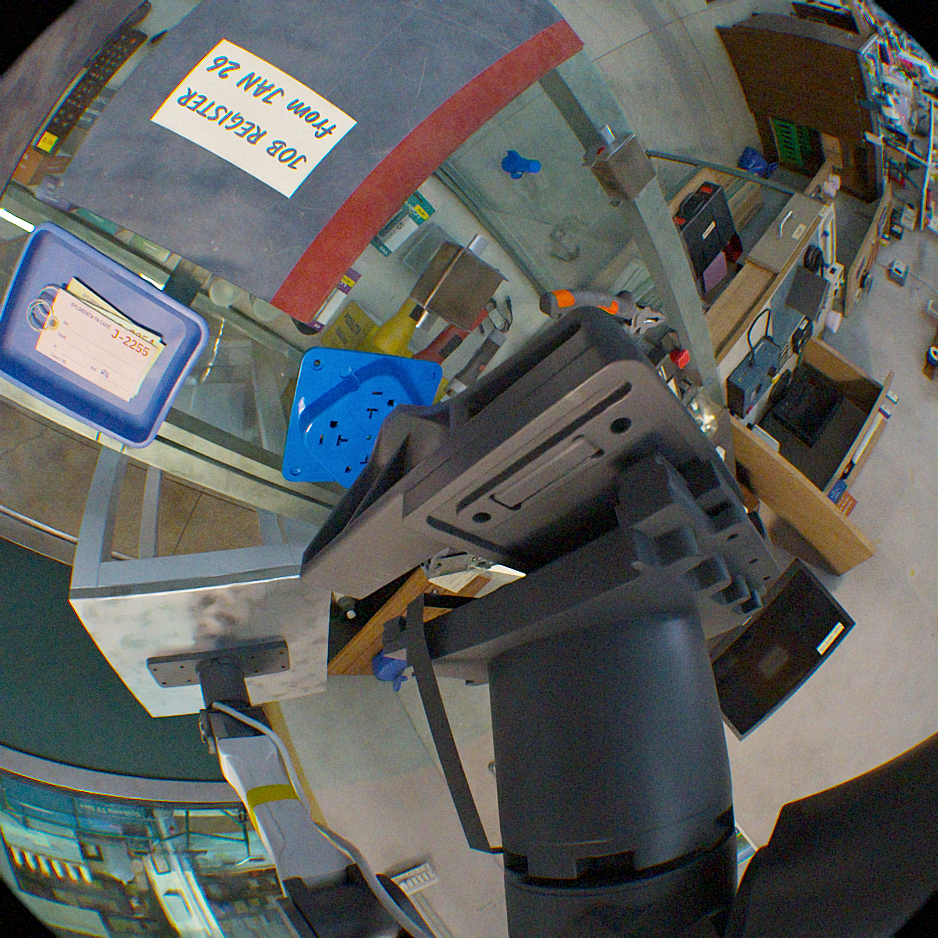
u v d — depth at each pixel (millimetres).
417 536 93
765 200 1400
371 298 755
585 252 1408
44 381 156
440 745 83
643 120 1077
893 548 807
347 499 132
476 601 89
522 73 179
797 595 852
